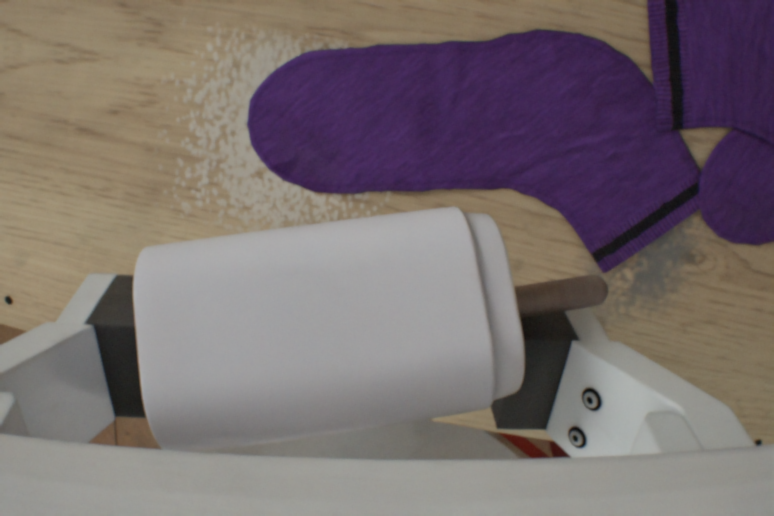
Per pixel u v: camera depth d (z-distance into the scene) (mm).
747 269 313
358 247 78
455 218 80
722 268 314
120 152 323
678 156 291
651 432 67
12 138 325
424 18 282
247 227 333
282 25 289
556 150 298
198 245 80
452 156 305
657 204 302
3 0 293
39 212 342
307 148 310
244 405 74
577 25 275
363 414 76
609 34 275
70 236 346
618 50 277
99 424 88
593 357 83
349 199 321
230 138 314
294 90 298
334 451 625
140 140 319
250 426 75
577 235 316
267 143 310
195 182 325
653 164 295
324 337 75
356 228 80
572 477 52
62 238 347
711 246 310
